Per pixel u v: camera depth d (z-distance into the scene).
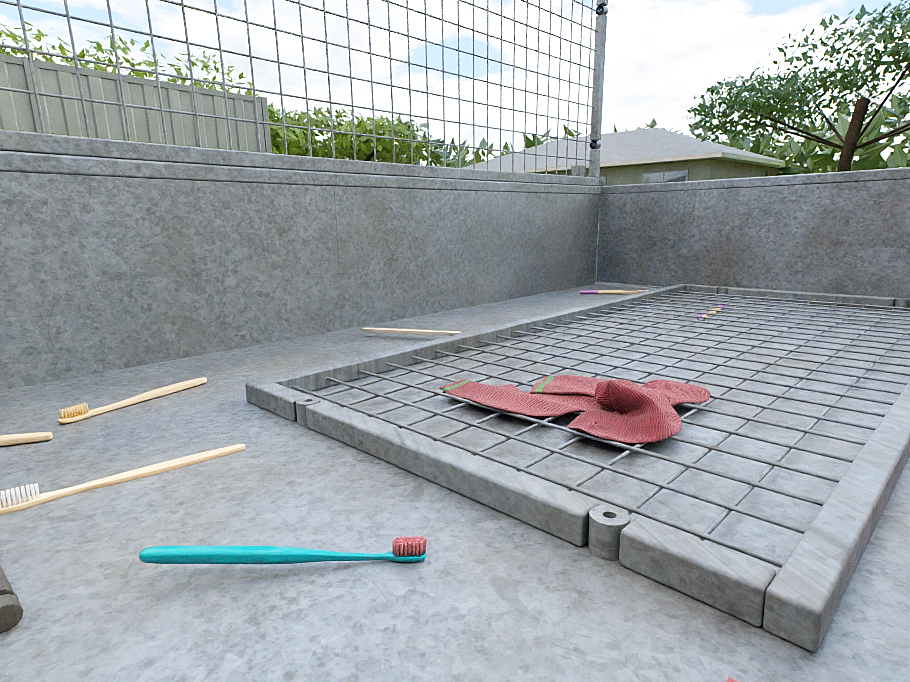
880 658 0.293
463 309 1.363
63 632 0.318
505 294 1.502
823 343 0.965
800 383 0.745
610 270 1.790
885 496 0.426
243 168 0.950
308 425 0.604
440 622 0.317
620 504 0.414
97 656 0.300
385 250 1.190
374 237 1.164
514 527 0.410
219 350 0.963
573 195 1.668
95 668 0.292
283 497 0.459
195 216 0.906
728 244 1.542
